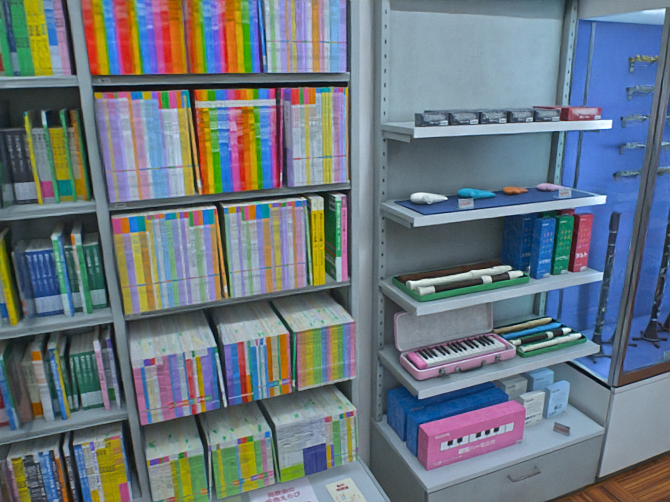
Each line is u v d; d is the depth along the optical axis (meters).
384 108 1.947
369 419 2.414
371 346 2.297
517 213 1.980
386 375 2.349
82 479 1.732
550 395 2.318
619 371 2.202
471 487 2.053
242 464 1.814
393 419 2.282
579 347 2.243
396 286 2.073
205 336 1.737
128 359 1.668
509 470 2.111
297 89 1.615
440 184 2.177
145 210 1.615
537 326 2.370
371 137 2.029
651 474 2.497
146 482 1.812
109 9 1.369
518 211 1.979
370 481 1.985
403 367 2.109
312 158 1.698
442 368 2.019
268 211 1.690
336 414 1.917
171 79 1.498
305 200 1.729
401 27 1.926
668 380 2.362
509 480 2.129
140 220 1.552
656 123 1.914
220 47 1.501
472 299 1.962
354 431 1.960
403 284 2.042
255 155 1.625
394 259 2.195
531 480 2.183
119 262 1.560
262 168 1.647
